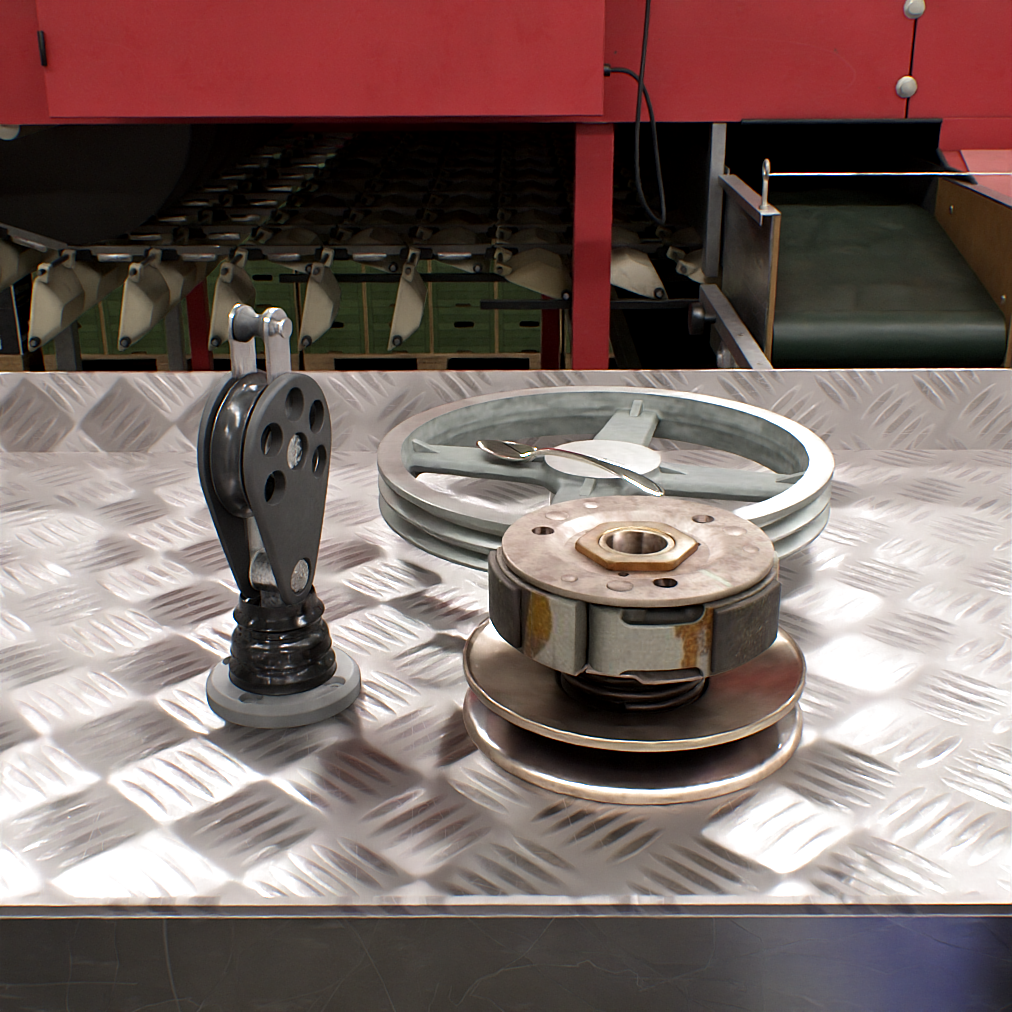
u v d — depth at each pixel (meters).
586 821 0.530
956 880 0.494
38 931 0.399
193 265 2.590
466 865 0.504
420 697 0.623
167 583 0.744
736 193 1.929
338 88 1.817
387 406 0.947
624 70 1.965
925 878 0.496
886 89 2.054
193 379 0.944
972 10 2.013
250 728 0.598
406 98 1.821
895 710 0.610
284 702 0.599
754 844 0.516
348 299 6.227
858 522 0.824
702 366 2.991
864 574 0.751
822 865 0.503
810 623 0.694
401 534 0.746
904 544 0.791
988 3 2.010
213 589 0.736
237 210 2.827
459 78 1.811
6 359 6.334
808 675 0.642
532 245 2.409
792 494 0.724
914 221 2.093
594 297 2.185
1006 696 0.622
